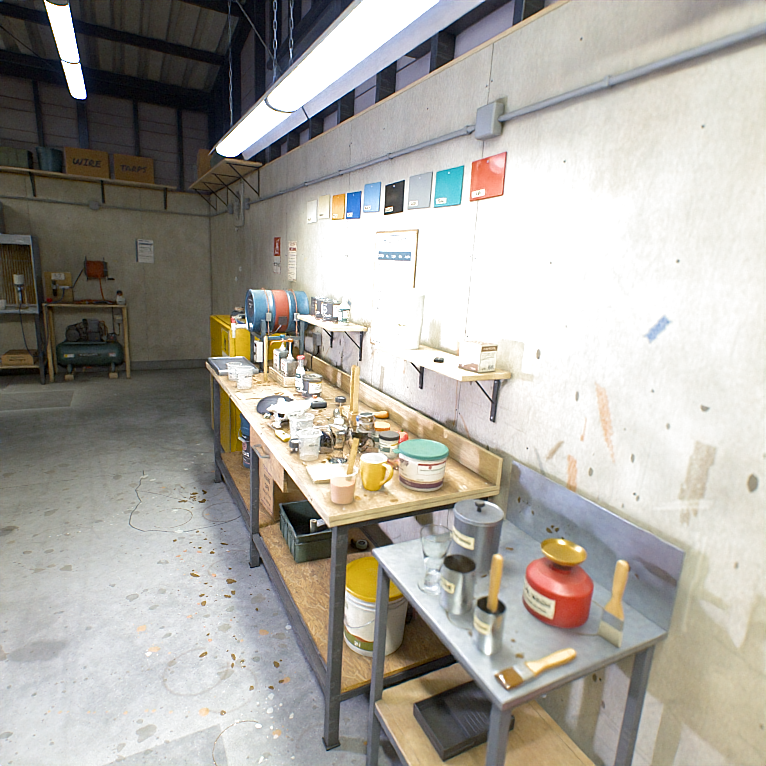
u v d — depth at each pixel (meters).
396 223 2.427
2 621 2.271
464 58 1.903
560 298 1.552
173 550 2.870
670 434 1.264
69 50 4.294
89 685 1.965
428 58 2.288
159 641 2.200
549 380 1.610
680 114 1.201
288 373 3.001
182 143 6.730
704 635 1.219
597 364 1.445
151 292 6.957
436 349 2.160
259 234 4.736
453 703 1.607
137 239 6.736
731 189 1.112
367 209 2.683
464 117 1.922
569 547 1.319
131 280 6.815
